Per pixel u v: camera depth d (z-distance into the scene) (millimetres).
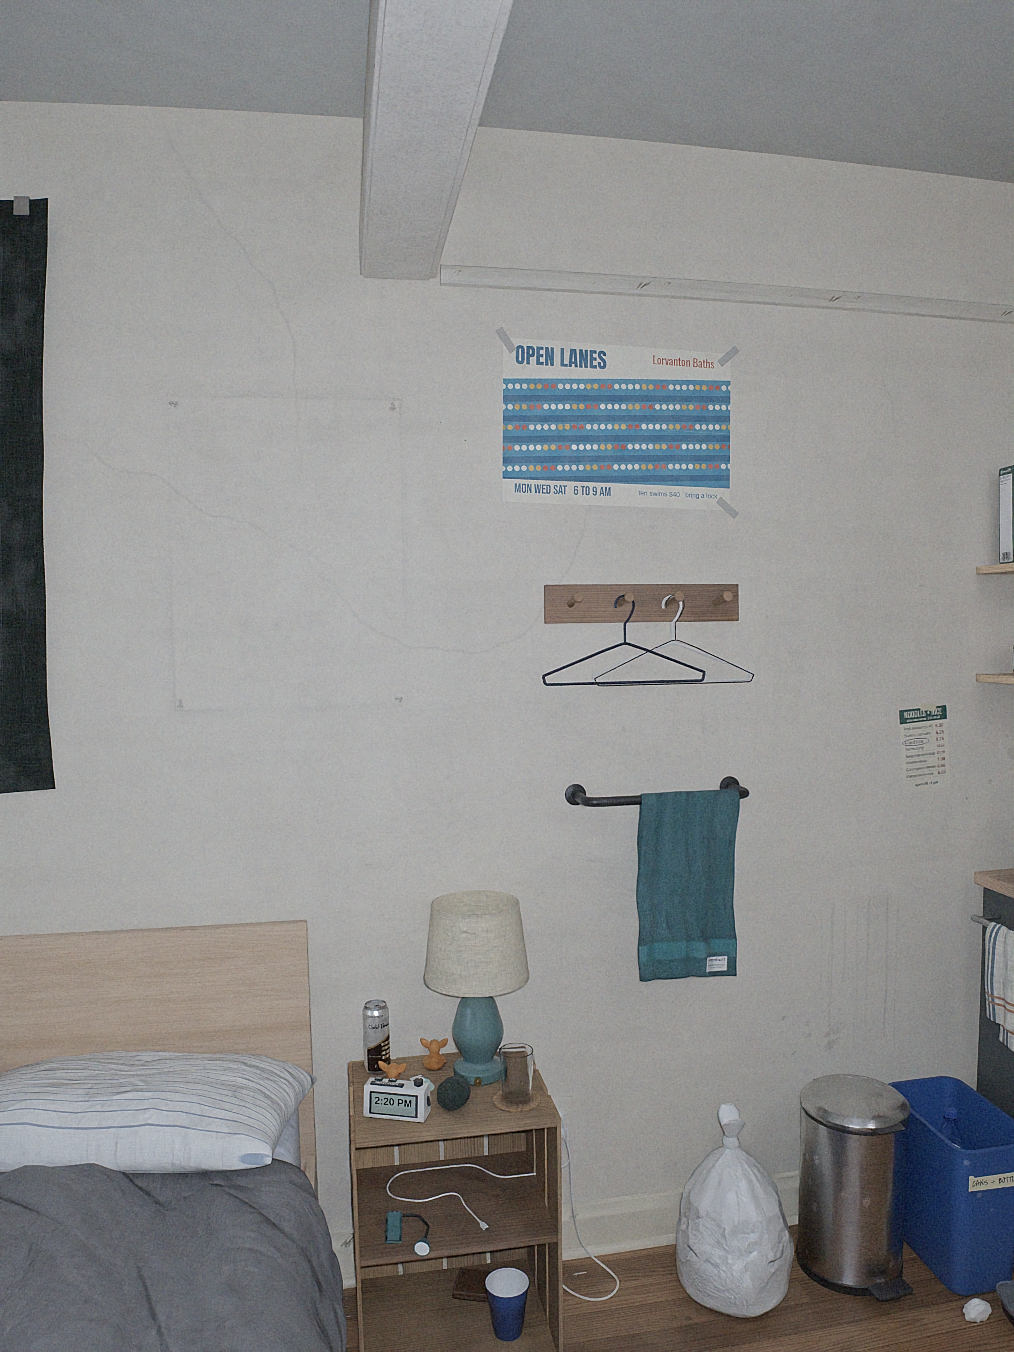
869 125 2075
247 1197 1485
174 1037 1992
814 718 2292
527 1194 1988
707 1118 2285
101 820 1998
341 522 2065
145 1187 1491
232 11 1650
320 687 2072
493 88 1930
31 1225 1272
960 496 2343
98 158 1938
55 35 1689
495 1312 1898
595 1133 2233
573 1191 2229
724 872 2132
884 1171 2016
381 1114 1825
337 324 2046
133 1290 1220
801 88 1930
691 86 1927
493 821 2155
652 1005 2246
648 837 2087
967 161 2232
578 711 2181
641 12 1681
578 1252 2205
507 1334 1896
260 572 2038
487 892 2093
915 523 2322
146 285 1969
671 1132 2269
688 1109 2275
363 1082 1987
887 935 2355
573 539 2163
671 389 2188
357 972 2112
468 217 2088
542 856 2180
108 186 1945
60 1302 1133
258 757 2053
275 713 2056
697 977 2264
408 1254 1789
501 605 2138
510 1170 2083
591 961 2213
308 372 2039
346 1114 2121
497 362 2114
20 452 1920
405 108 1373
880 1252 2025
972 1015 2413
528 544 2144
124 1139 1491
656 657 2211
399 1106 1818
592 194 2138
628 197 2153
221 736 2037
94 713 1986
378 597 2087
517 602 2145
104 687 1988
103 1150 1485
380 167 1554
